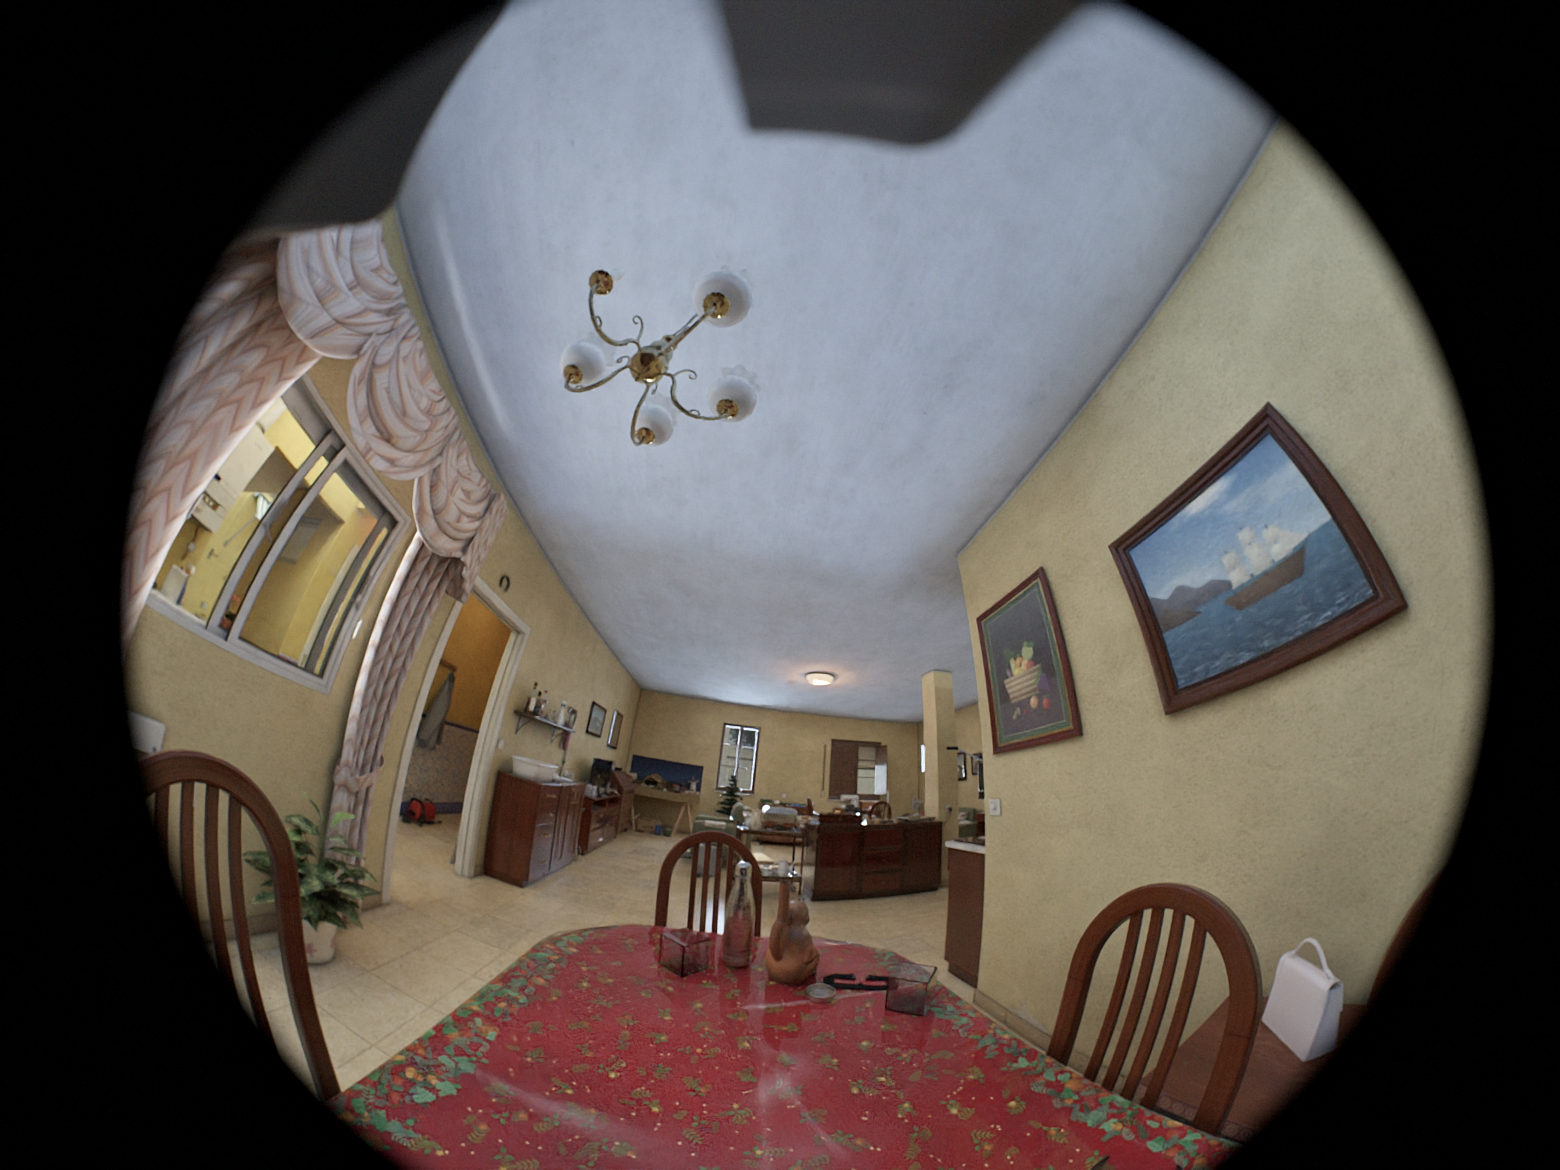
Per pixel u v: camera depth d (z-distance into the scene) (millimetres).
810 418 1488
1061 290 792
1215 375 548
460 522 1251
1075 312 845
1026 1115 121
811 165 576
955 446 1538
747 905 630
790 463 1737
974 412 1354
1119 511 1030
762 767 6641
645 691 6706
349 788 671
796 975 508
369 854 740
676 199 654
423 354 743
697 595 3063
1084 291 763
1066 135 316
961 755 6015
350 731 739
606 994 359
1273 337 310
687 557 2547
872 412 1433
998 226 662
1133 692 907
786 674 4946
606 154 464
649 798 5828
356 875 509
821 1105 193
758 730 7002
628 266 846
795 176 610
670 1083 201
